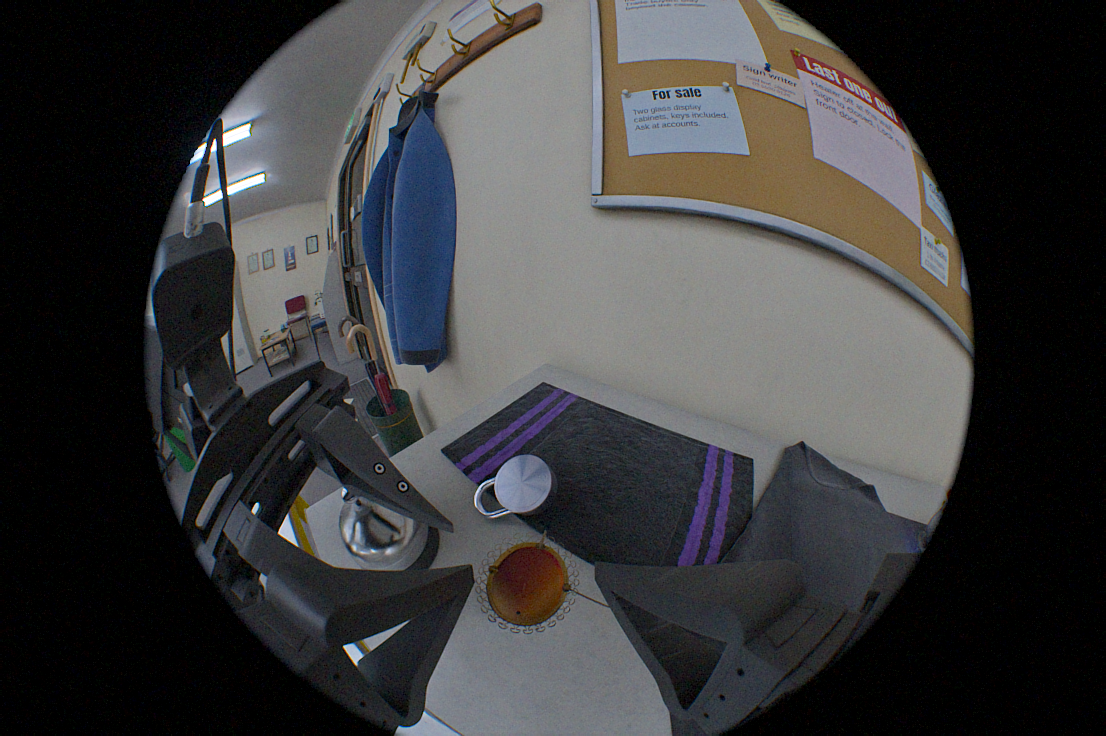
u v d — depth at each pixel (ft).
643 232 0.864
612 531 0.490
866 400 0.417
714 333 0.840
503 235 1.282
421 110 1.018
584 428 0.857
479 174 1.210
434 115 1.197
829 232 0.384
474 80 0.890
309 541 1.500
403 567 0.303
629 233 0.899
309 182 4.970
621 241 0.932
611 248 0.970
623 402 1.027
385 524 0.332
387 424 2.673
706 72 0.341
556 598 0.215
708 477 0.613
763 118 0.338
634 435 0.819
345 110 2.208
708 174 0.592
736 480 0.579
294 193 4.975
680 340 0.939
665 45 0.328
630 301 1.012
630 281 0.979
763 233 0.586
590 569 0.406
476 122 1.052
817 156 0.275
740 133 0.433
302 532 0.540
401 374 3.606
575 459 0.722
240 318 4.485
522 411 0.937
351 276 4.776
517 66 0.720
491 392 1.927
